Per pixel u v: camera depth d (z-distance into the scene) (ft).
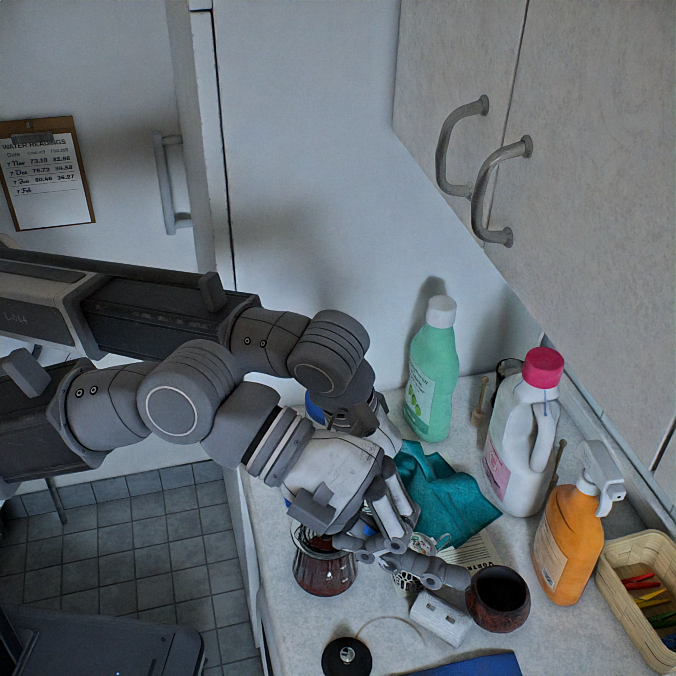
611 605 3.323
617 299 1.820
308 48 2.991
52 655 5.250
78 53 4.615
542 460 3.440
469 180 2.567
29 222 5.194
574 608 3.350
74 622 5.447
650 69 1.576
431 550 3.316
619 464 3.845
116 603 6.490
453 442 4.112
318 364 2.195
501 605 3.325
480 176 2.154
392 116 3.284
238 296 2.521
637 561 3.517
